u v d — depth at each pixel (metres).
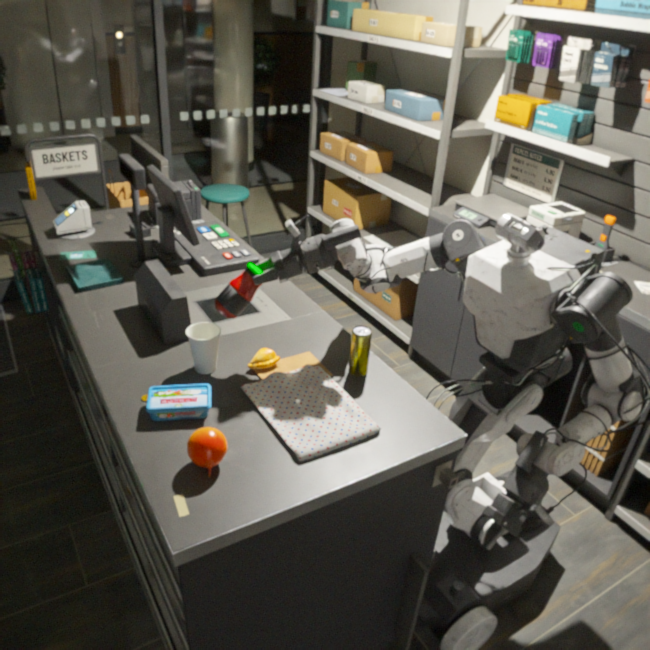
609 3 2.107
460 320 2.870
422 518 1.525
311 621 1.489
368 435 1.375
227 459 1.299
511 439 2.800
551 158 2.658
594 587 2.106
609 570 2.173
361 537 1.416
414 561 1.574
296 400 1.456
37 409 2.805
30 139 3.171
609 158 2.239
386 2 3.412
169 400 1.405
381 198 3.640
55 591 1.984
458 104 3.115
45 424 2.717
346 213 3.671
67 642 1.831
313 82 3.582
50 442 2.616
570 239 1.551
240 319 1.824
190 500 1.192
